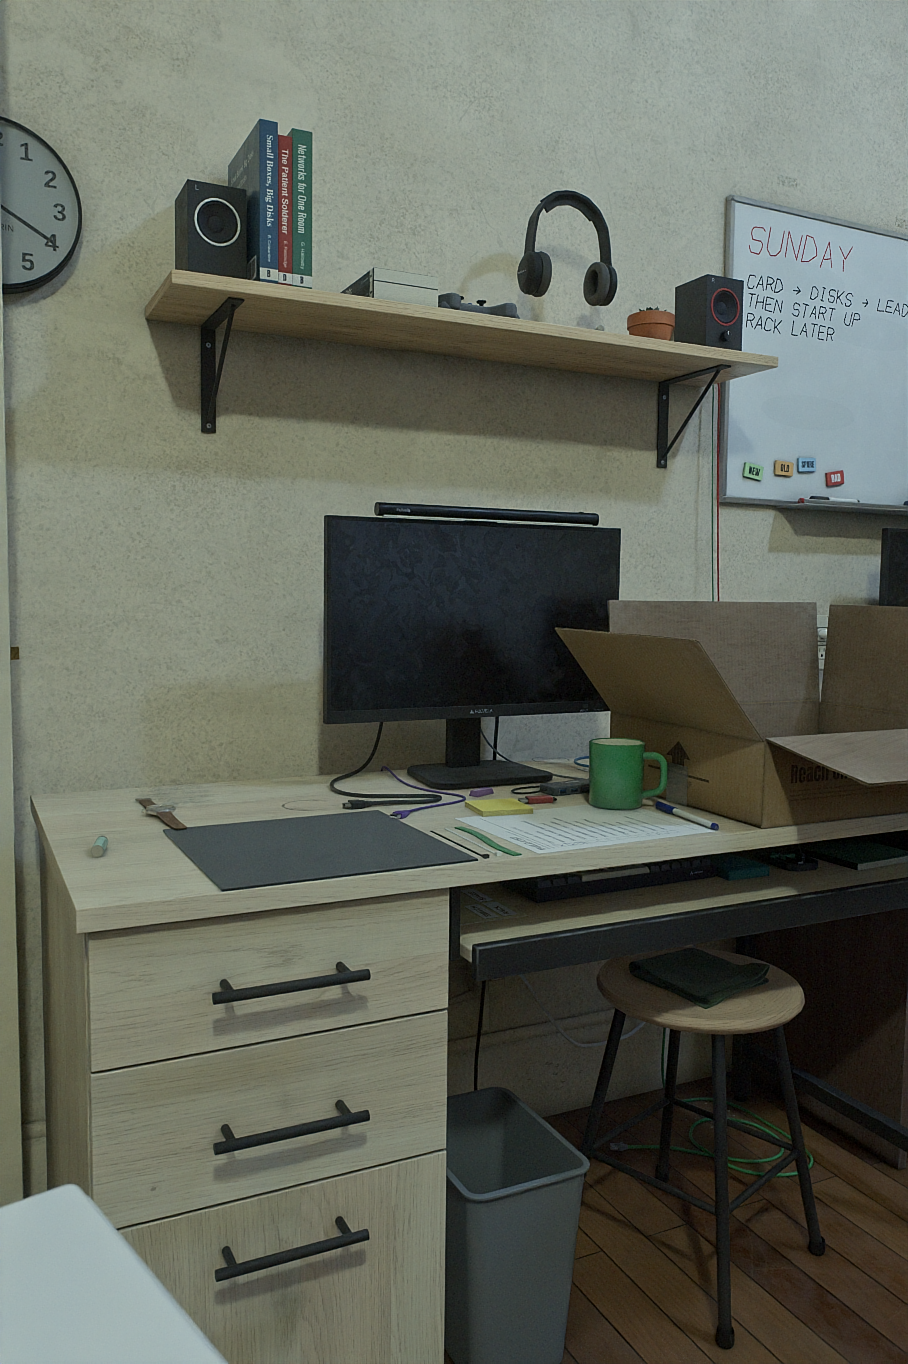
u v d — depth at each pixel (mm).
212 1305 1109
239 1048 1102
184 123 1659
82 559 1643
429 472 1892
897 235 2331
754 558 2241
